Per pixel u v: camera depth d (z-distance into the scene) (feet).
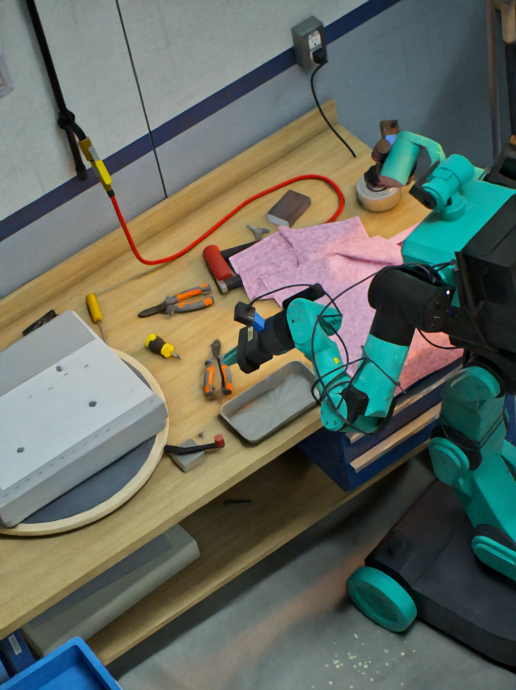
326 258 14.335
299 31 14.536
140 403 13.272
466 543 15.037
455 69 16.128
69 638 14.790
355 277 14.282
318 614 15.512
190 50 14.092
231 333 14.194
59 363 13.674
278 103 15.053
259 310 14.296
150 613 15.035
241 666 15.321
